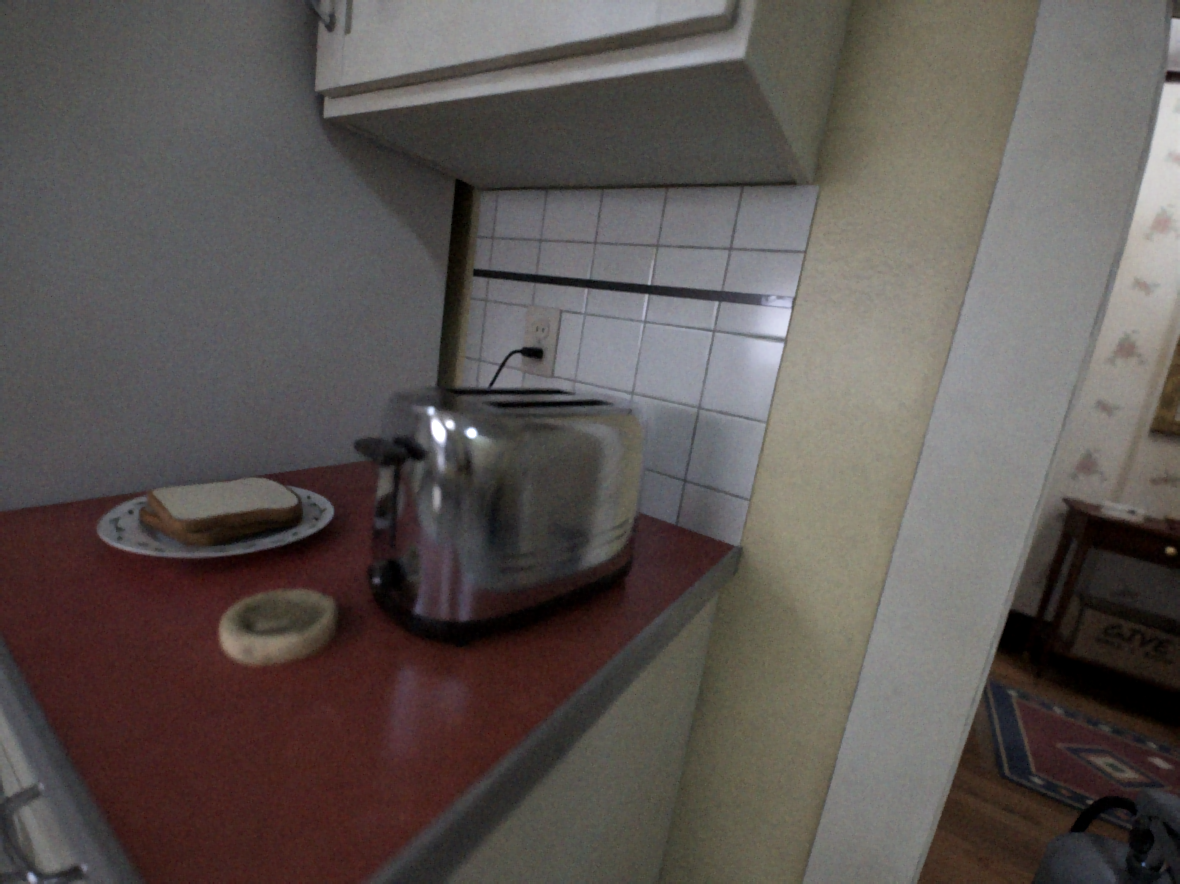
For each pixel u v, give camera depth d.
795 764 0.703
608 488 0.472
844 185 0.619
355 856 0.245
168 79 0.556
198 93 0.580
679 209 0.722
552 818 0.407
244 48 0.606
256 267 0.669
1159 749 1.870
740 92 0.445
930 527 0.583
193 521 0.467
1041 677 2.200
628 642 0.449
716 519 0.727
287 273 0.701
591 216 0.799
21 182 0.482
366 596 0.457
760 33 0.401
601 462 0.459
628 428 0.491
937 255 0.576
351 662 0.373
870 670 0.627
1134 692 2.250
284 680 0.347
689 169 0.653
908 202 0.586
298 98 0.665
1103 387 2.257
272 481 0.587
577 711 0.368
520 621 0.424
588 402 0.526
